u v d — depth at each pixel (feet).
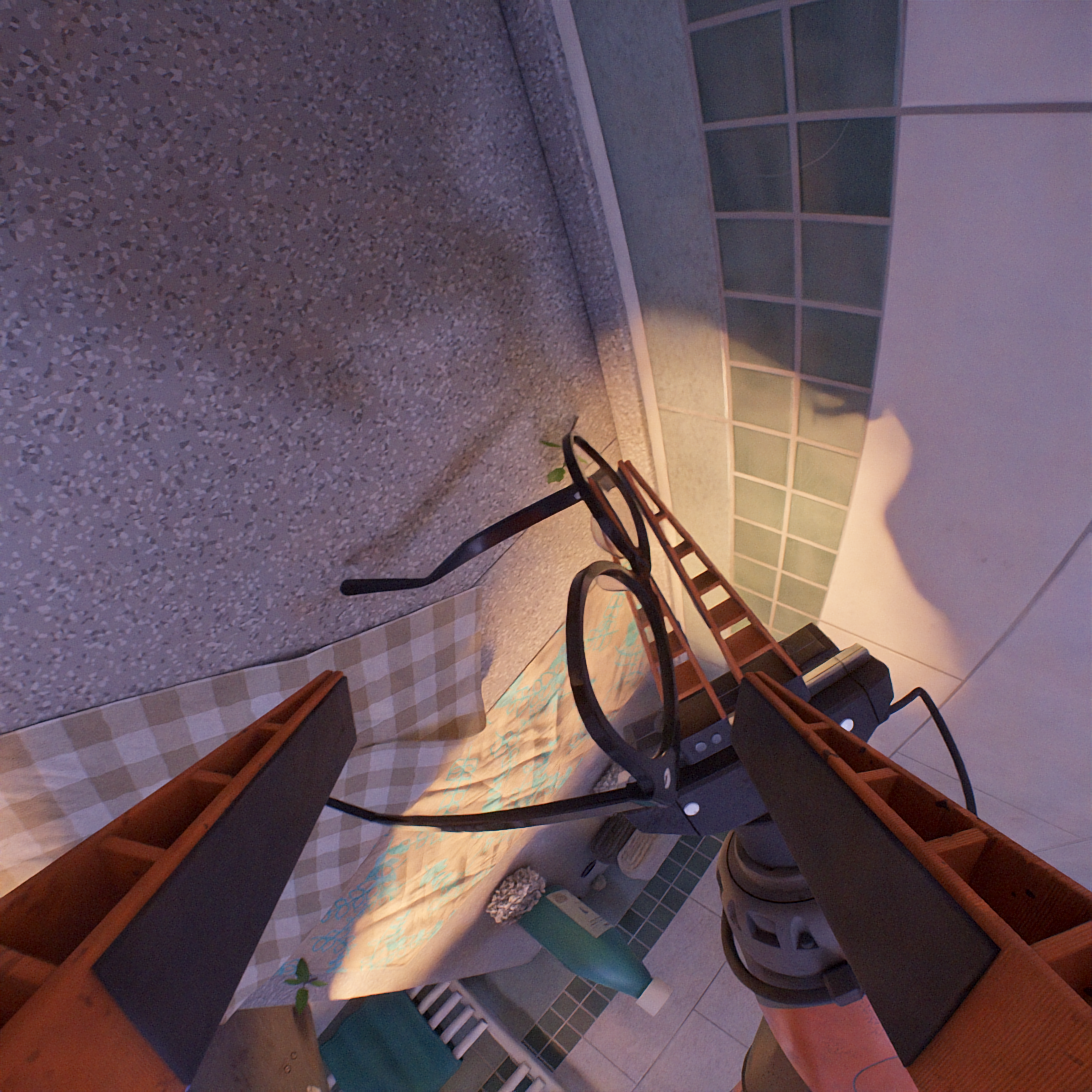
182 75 0.362
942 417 0.717
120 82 0.324
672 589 1.781
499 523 0.729
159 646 0.595
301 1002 0.938
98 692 0.532
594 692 0.320
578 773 2.008
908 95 0.423
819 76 0.472
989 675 0.998
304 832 0.214
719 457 1.206
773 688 0.283
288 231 0.545
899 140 0.471
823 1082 0.457
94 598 0.504
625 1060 2.276
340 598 0.839
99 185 0.356
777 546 1.286
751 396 1.003
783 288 0.770
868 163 0.521
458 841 1.443
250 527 0.666
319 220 0.570
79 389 0.422
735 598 0.537
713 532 1.439
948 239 0.520
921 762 1.469
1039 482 0.644
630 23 0.552
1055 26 0.280
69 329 0.391
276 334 0.595
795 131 0.551
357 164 0.570
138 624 0.562
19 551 0.415
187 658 0.636
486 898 1.807
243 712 0.737
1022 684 0.930
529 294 0.922
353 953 1.208
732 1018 2.300
